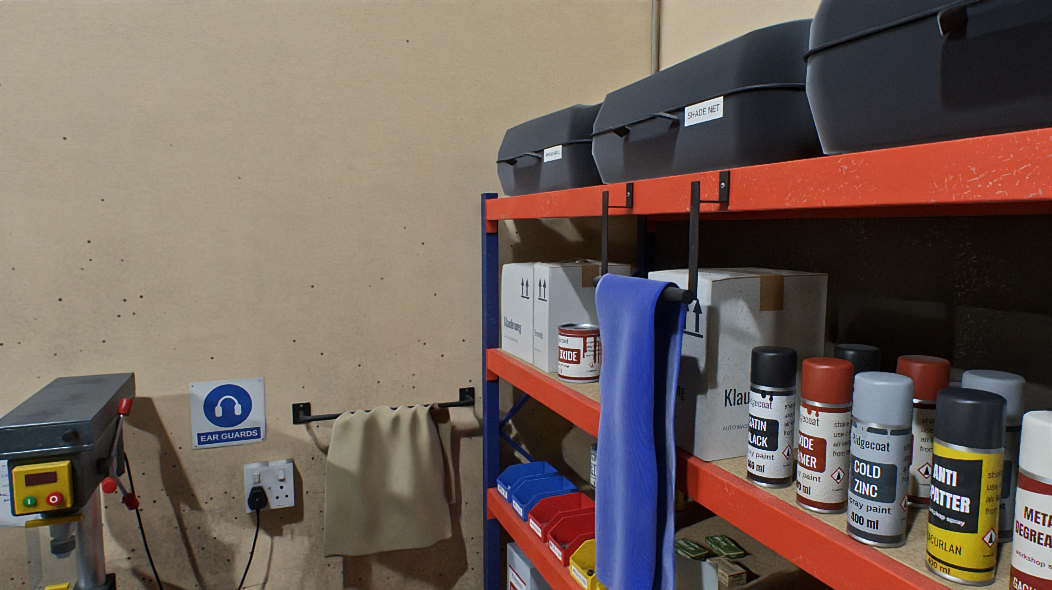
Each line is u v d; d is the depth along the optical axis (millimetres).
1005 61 619
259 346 1881
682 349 1105
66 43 1645
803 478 879
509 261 2142
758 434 953
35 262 1663
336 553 1929
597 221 2249
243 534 1912
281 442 1928
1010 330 1172
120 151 1710
